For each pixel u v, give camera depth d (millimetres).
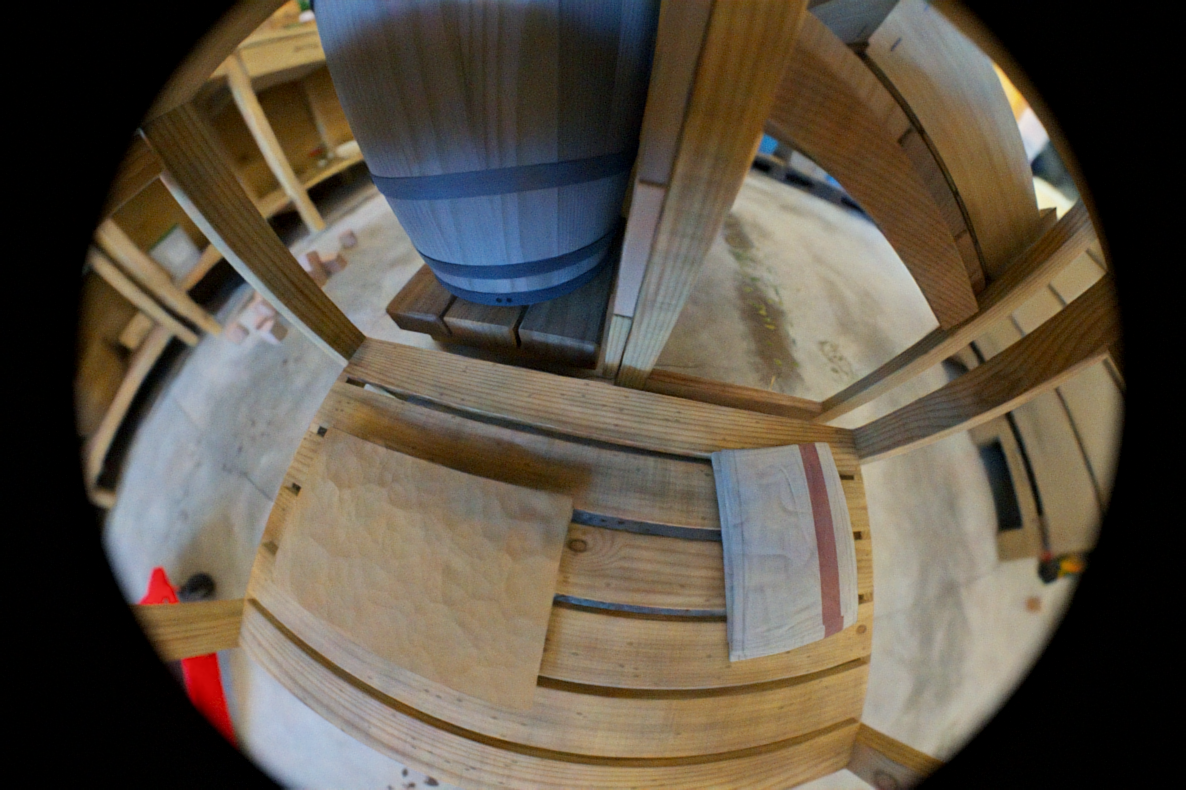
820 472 240
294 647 106
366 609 144
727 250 801
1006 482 373
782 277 755
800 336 608
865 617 162
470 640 148
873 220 120
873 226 1510
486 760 92
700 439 275
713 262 746
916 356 204
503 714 122
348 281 603
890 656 204
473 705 123
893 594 273
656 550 213
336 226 802
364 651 129
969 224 97
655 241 182
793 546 196
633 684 147
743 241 854
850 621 154
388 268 637
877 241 1279
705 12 58
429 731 99
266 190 674
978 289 123
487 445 253
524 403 282
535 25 98
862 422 480
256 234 131
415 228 249
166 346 378
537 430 427
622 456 259
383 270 631
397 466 217
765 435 282
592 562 204
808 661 146
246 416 355
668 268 199
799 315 656
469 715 116
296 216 906
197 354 409
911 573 288
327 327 246
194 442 282
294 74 399
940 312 147
